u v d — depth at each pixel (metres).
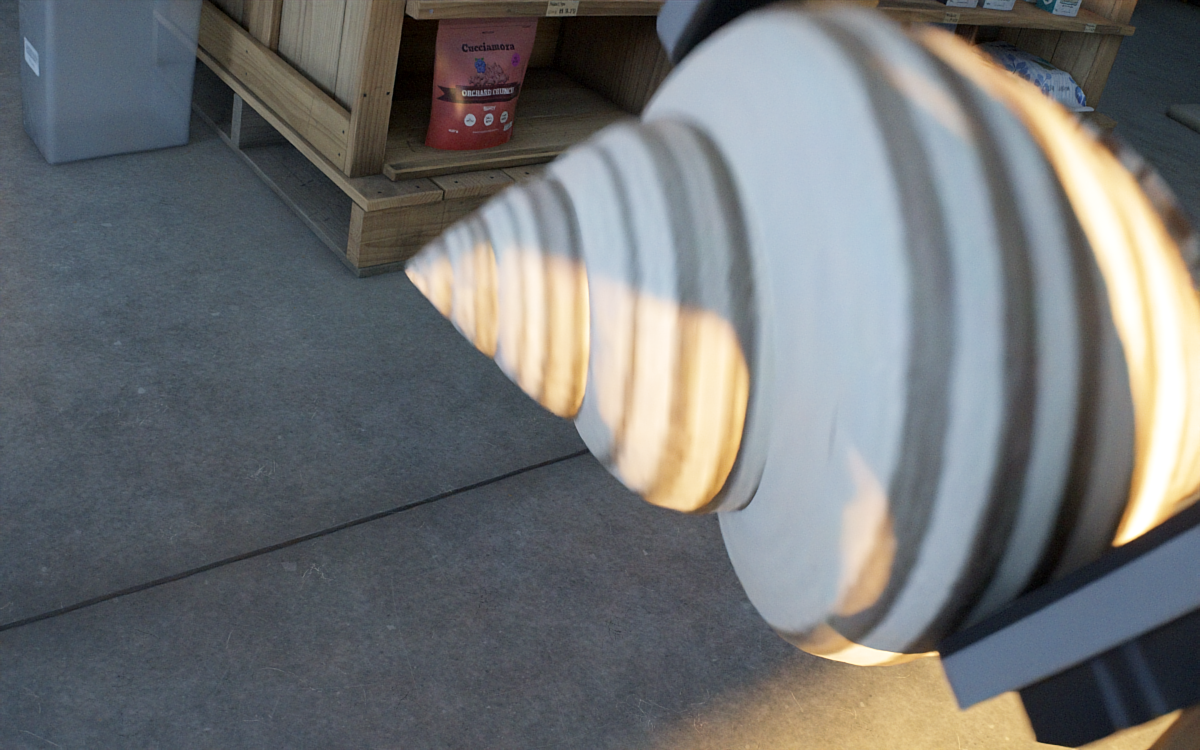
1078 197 0.091
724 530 0.126
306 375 1.529
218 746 1.004
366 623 1.179
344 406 1.489
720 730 1.153
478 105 1.843
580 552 1.346
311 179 1.999
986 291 0.085
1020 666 0.087
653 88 2.138
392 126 1.912
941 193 0.086
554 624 1.237
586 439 0.111
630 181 0.099
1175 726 0.267
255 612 1.156
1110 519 0.098
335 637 1.153
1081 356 0.087
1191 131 4.059
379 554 1.272
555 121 2.082
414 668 1.142
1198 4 8.227
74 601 1.106
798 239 0.092
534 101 2.152
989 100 0.092
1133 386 0.092
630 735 1.125
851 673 1.259
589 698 1.156
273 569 1.215
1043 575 0.097
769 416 0.099
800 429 0.095
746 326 0.095
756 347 0.096
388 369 1.582
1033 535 0.092
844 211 0.089
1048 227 0.087
